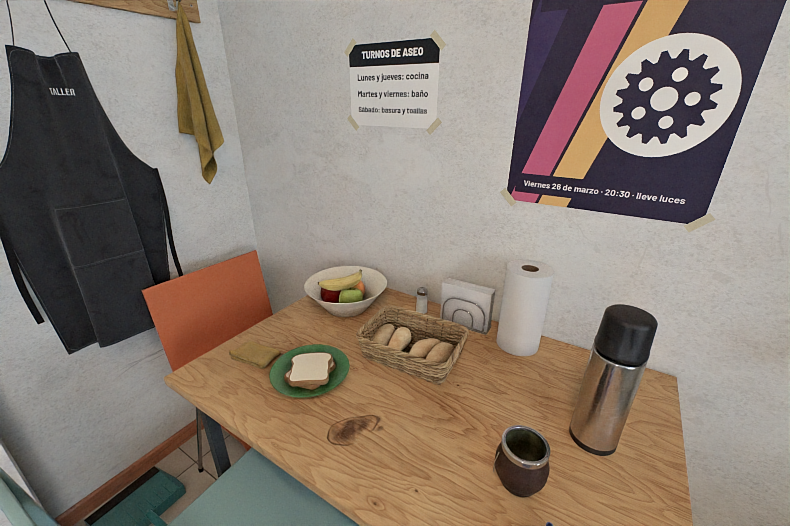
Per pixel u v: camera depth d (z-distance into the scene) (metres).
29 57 0.890
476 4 0.861
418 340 1.006
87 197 1.053
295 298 1.660
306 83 1.208
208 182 1.377
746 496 0.915
